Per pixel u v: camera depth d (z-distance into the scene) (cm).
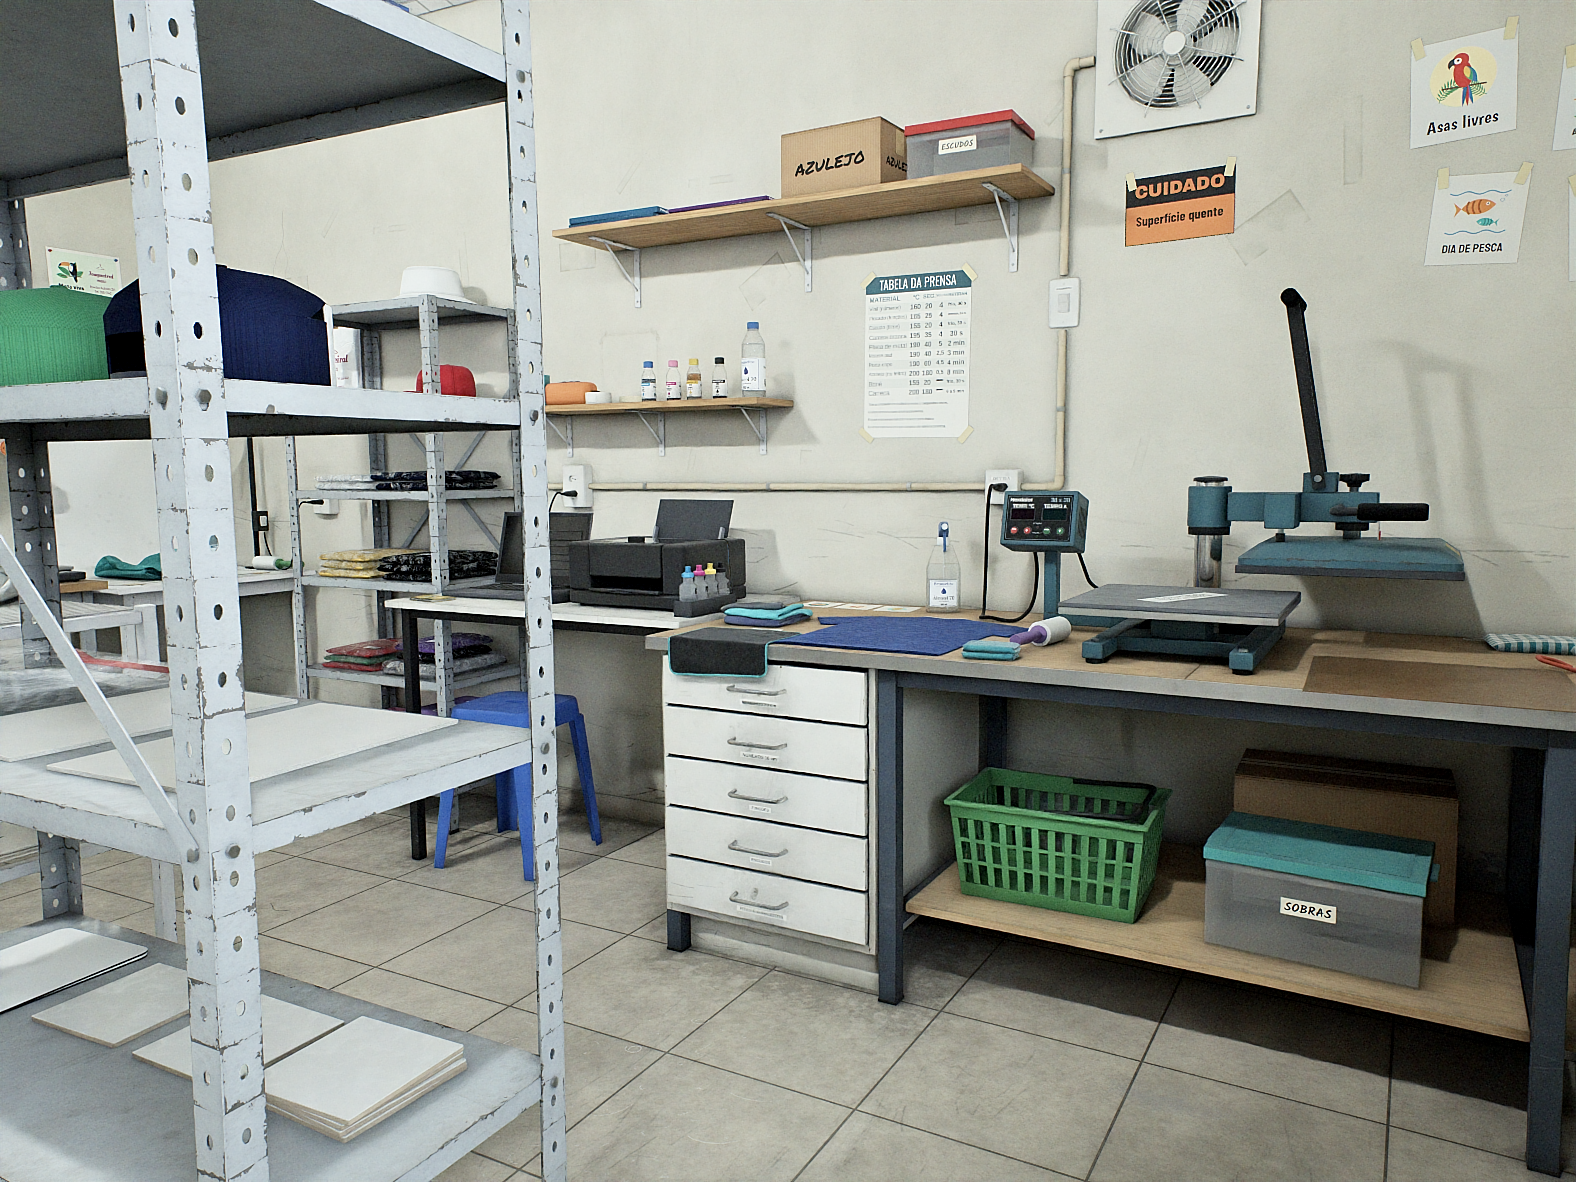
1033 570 285.3
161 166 79.0
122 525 411.0
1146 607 203.4
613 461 346.8
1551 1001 177.2
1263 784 234.7
